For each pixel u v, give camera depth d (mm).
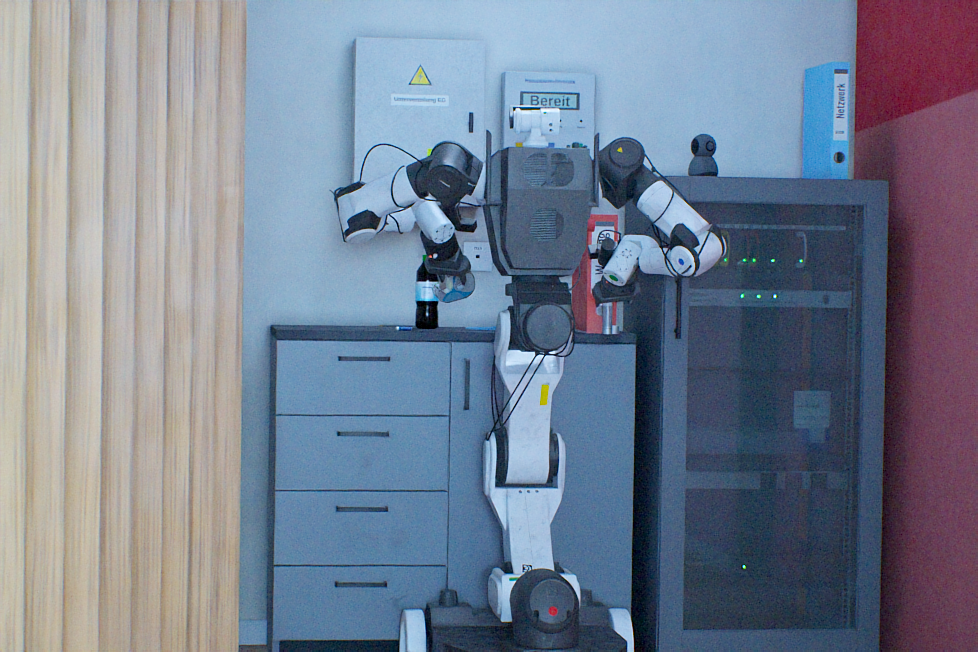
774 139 6812
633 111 6757
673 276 5855
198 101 3800
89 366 3167
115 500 3333
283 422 6237
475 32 6693
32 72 2990
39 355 3002
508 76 6646
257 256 6635
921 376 6194
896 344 6415
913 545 6244
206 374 3815
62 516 3012
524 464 5899
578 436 6339
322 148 6648
